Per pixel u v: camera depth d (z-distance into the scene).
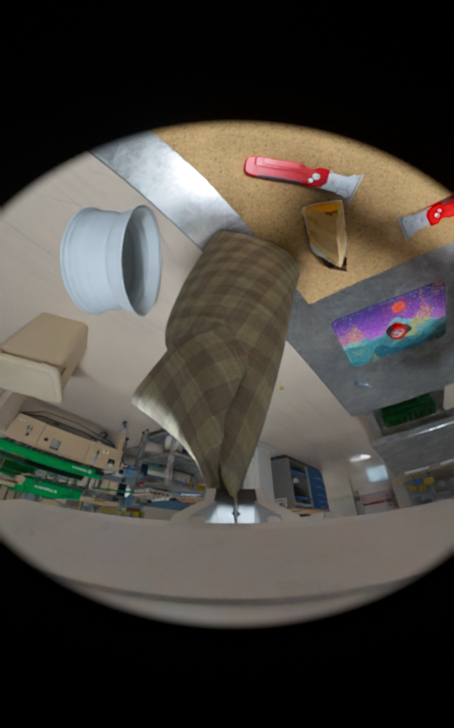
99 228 0.633
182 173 0.271
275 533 0.068
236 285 0.235
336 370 0.655
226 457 0.130
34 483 1.588
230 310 0.210
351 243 0.360
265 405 0.159
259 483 2.696
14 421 1.584
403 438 1.008
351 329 0.527
